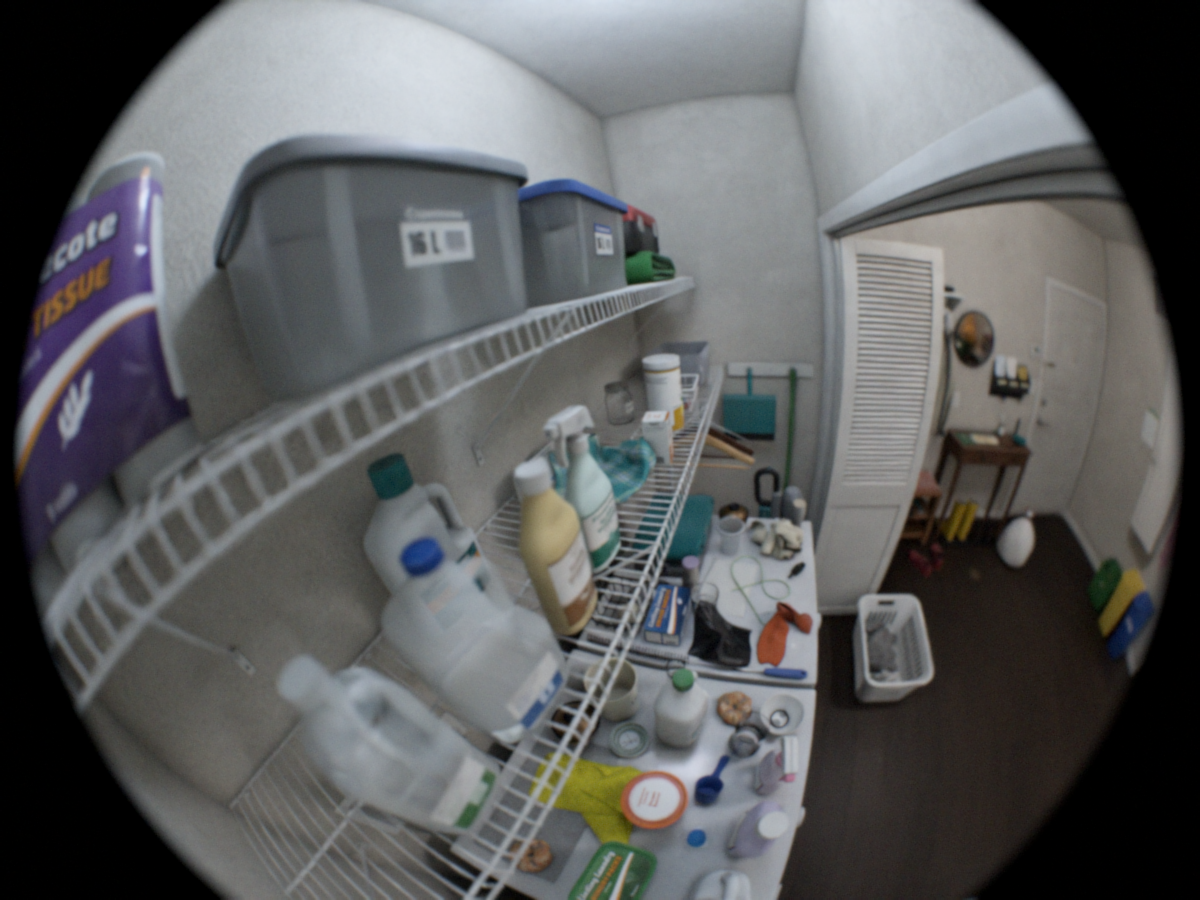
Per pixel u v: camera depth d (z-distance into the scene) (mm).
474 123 594
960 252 1263
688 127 1099
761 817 304
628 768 583
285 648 338
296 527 387
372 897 138
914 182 315
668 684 608
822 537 1544
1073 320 794
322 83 245
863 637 1317
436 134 512
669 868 360
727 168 1142
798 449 1607
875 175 469
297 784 261
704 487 1922
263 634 310
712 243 1336
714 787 513
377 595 513
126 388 90
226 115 129
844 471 1372
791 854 653
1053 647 634
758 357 1494
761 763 487
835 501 1439
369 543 417
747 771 532
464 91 533
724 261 1355
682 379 1338
